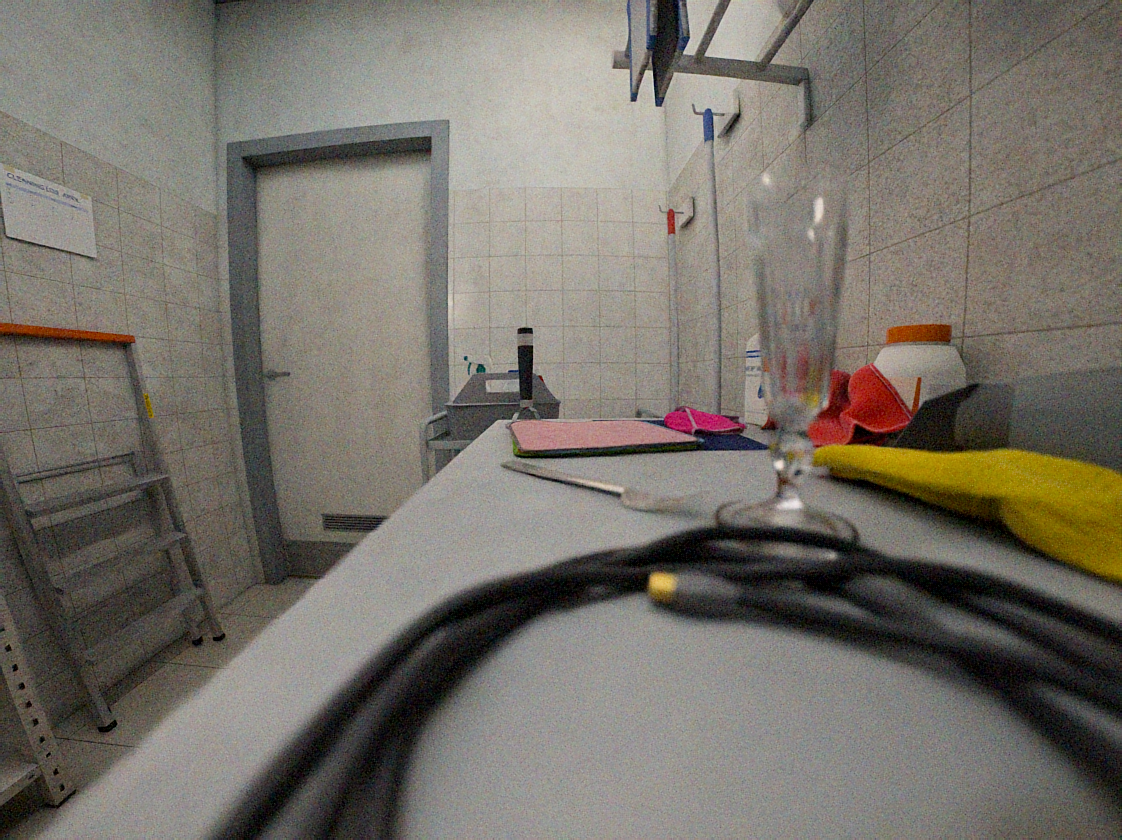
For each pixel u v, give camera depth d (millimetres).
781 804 57
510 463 341
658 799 60
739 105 821
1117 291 239
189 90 1197
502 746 72
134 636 913
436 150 1370
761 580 129
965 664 79
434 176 1386
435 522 208
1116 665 69
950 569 105
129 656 1022
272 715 76
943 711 71
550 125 1373
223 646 1186
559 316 1488
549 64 1334
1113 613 94
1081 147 251
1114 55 224
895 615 100
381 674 84
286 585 1632
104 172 951
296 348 1567
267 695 82
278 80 1313
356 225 1497
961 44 331
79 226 894
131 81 994
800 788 59
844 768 62
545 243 1445
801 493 241
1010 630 93
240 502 1571
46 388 842
